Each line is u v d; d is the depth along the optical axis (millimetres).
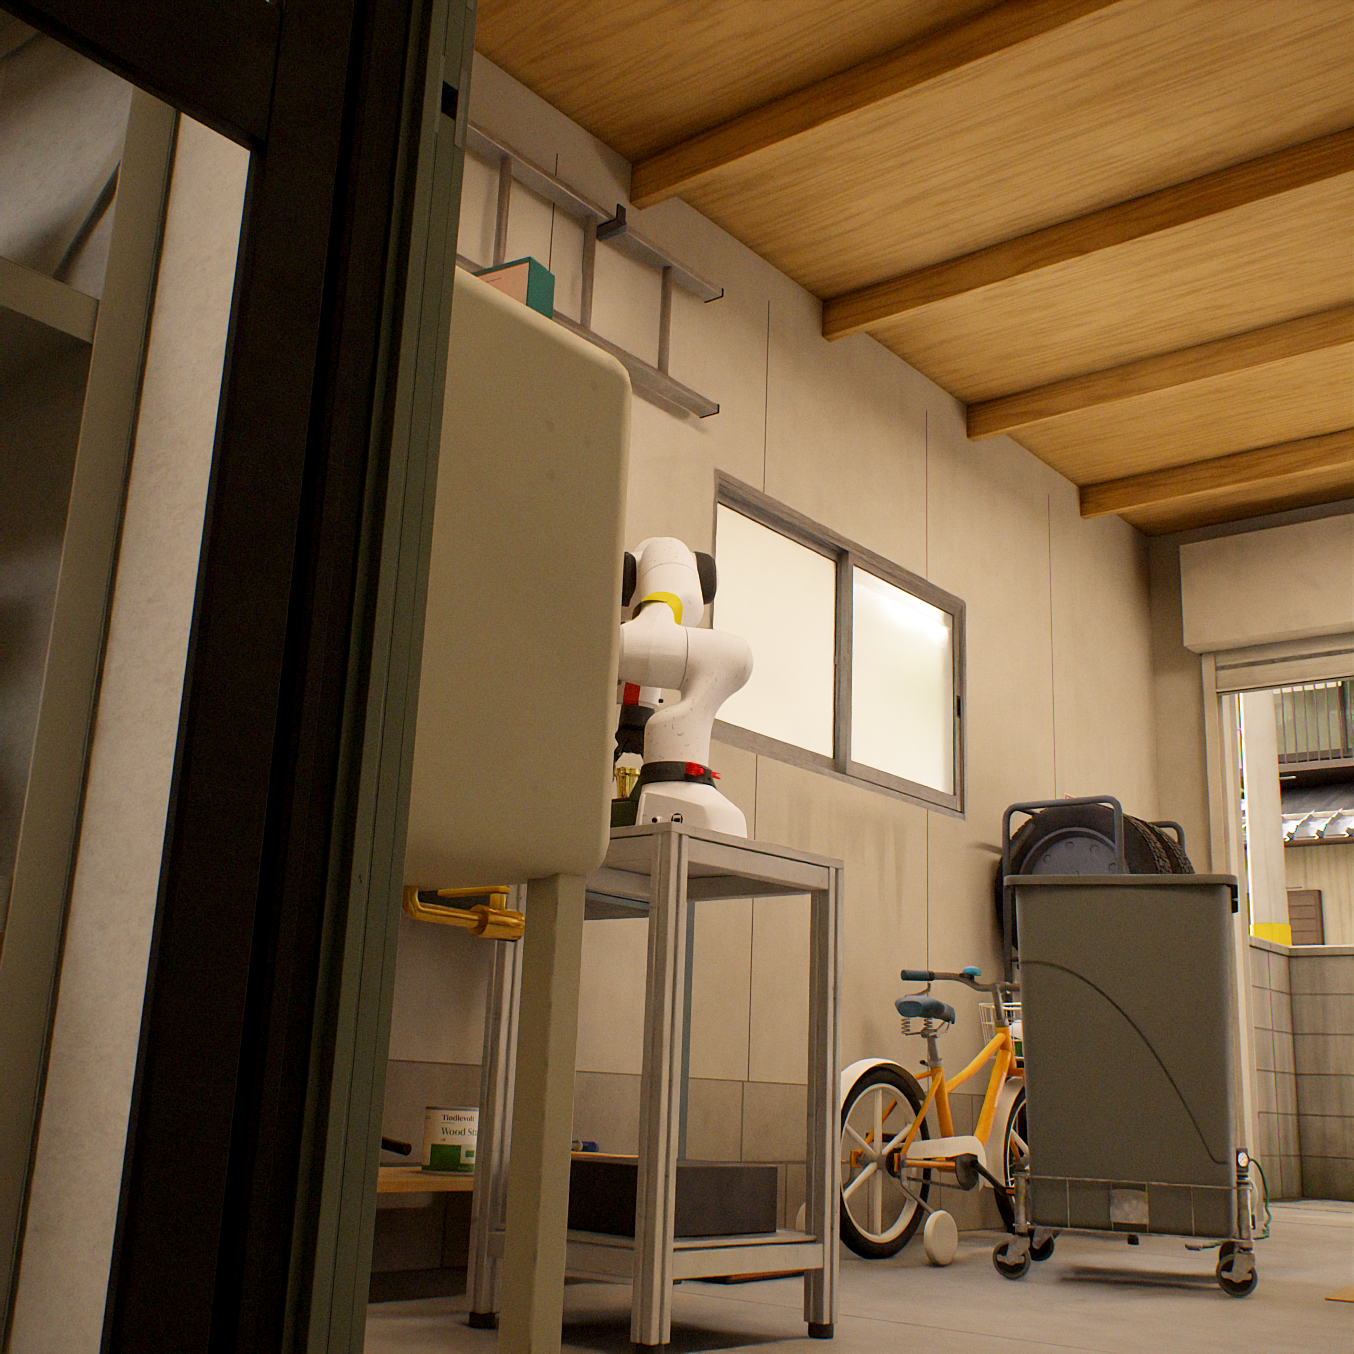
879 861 4662
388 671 967
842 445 4819
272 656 870
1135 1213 3372
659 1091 2254
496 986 2542
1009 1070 4361
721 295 4261
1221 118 3872
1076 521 6124
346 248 976
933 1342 2460
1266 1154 7631
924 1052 4715
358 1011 913
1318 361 5081
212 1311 814
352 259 974
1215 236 4389
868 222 4395
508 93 3813
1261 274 4575
